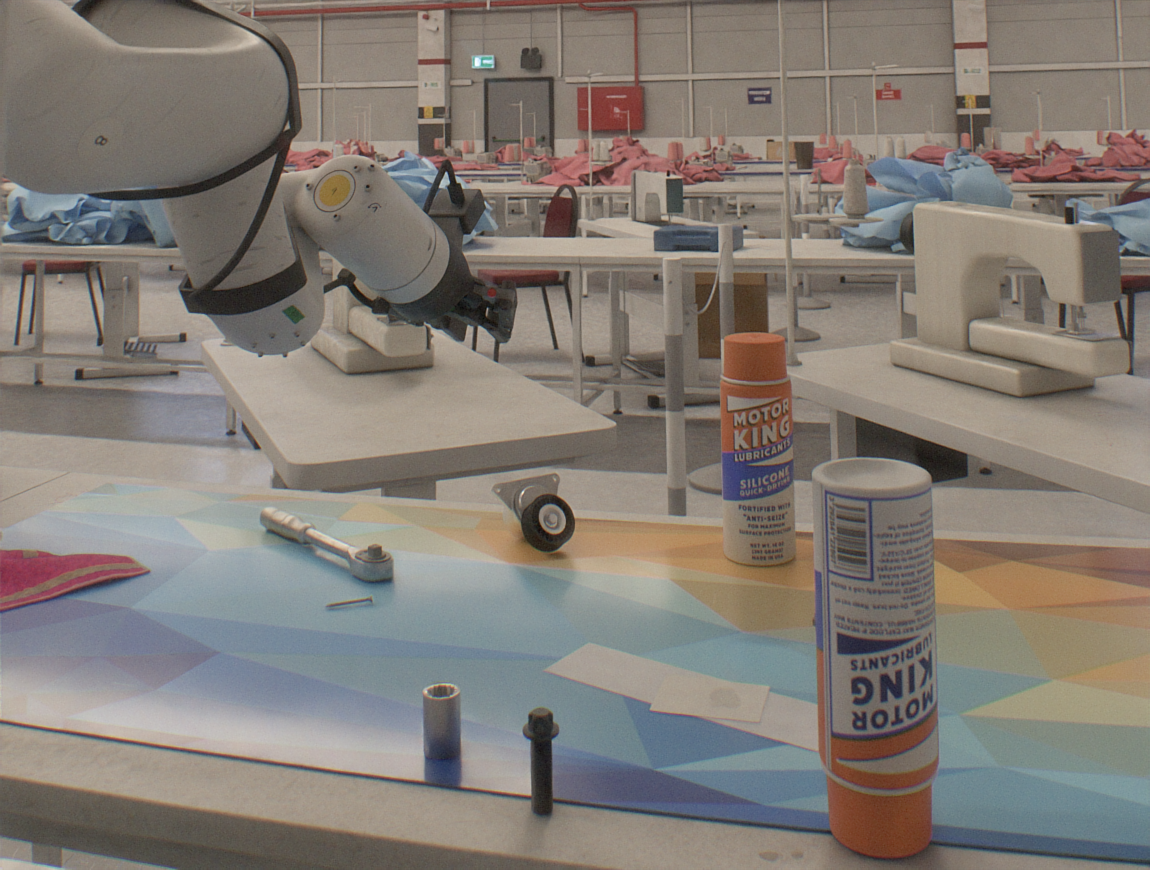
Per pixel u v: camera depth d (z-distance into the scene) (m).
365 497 1.620
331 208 0.905
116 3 0.717
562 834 0.826
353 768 0.913
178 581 1.305
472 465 1.888
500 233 10.228
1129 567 1.301
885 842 0.788
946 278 2.384
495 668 1.089
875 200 4.917
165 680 1.063
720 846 0.809
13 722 0.981
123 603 1.242
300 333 0.891
